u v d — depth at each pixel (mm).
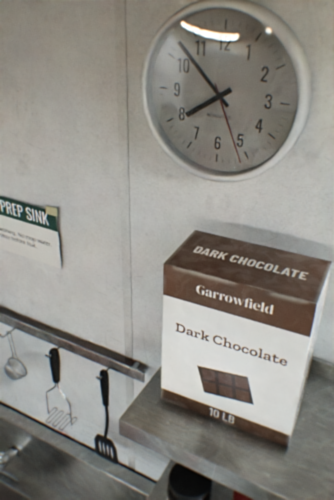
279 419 815
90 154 1053
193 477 1036
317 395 937
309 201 861
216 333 793
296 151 834
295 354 743
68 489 1627
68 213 1161
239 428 866
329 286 912
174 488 1013
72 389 1468
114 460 1364
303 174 845
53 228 1192
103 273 1190
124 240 1108
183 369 862
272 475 787
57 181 1134
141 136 972
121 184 1044
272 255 804
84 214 1137
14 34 1016
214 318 781
